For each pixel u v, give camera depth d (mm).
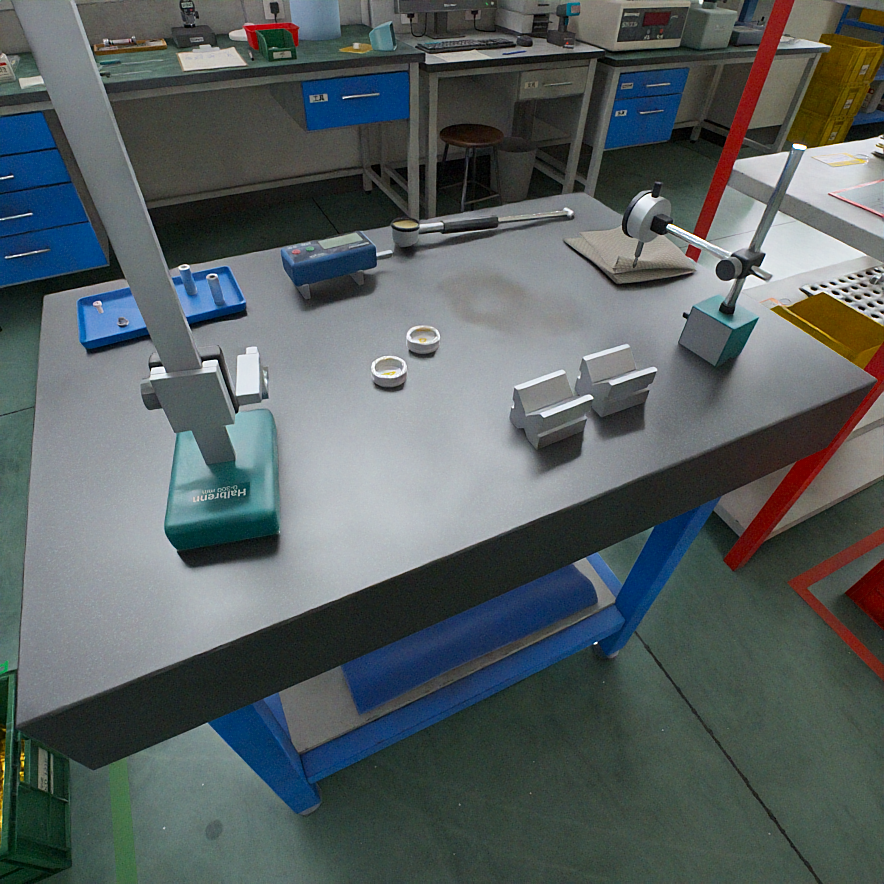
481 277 771
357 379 610
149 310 361
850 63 3409
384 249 825
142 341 654
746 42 2742
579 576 1118
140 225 322
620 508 540
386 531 468
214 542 448
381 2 2477
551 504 492
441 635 1034
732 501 1391
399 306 715
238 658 415
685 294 750
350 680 970
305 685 983
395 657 996
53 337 658
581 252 820
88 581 429
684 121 3686
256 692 467
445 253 819
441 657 989
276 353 641
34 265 1994
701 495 618
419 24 2606
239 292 710
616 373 579
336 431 552
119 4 2096
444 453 533
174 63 1910
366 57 1995
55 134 1816
